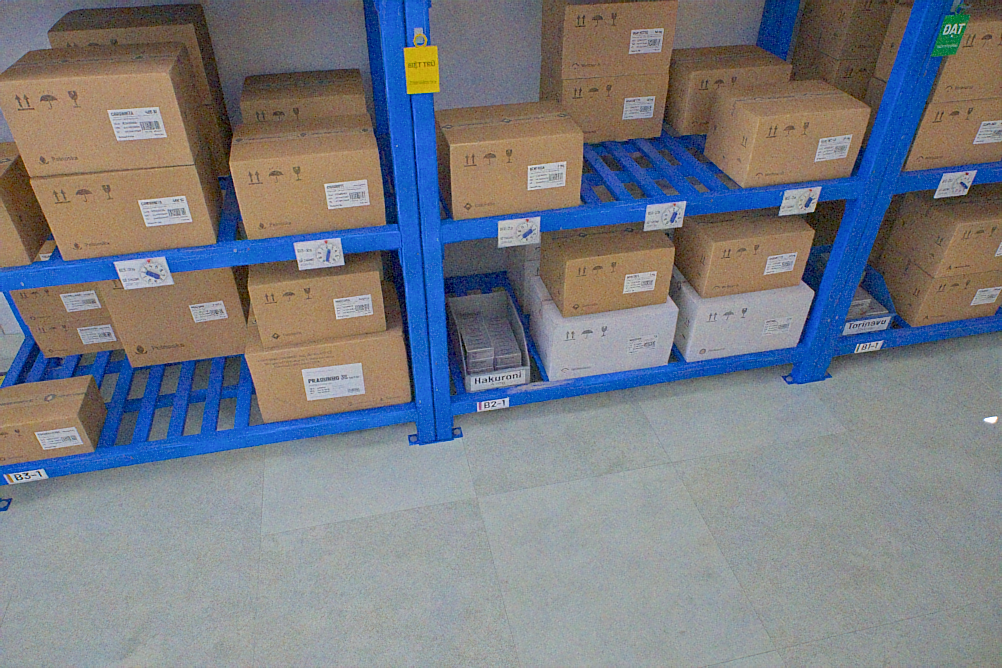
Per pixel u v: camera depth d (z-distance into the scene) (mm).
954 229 2184
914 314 2390
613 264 1996
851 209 2013
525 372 2140
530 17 2209
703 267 2115
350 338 1927
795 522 1936
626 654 1635
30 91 1387
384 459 2119
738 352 2275
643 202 1838
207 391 2138
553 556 1847
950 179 2004
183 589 1767
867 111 1850
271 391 1961
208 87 1823
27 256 1569
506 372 2122
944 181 2003
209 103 1847
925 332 2389
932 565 1828
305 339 1903
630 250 1995
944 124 1925
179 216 1594
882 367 2470
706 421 2252
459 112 1805
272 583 1781
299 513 1957
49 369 2451
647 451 2147
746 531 1912
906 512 1964
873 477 2066
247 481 2049
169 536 1895
